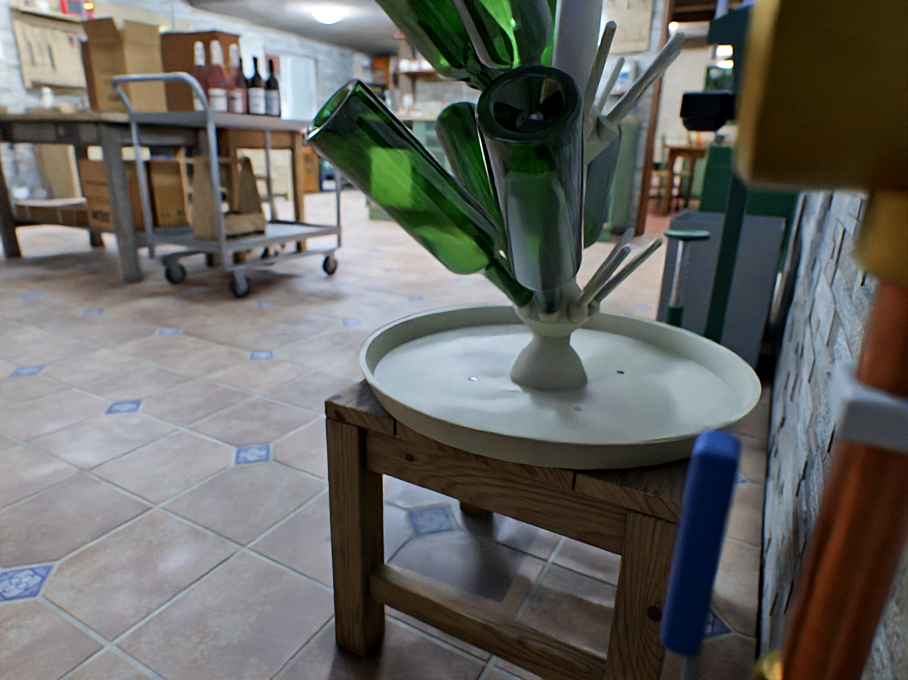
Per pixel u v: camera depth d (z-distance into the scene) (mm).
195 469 1169
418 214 5049
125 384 1564
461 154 4624
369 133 5085
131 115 2366
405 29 5079
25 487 1091
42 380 1573
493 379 715
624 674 554
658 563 505
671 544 494
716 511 170
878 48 106
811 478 609
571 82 602
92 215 2791
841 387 148
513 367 726
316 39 7777
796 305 1355
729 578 912
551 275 607
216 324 2103
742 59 1150
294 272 3001
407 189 4996
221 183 6440
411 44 5273
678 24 7427
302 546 954
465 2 4935
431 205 4880
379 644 771
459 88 5169
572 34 589
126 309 2254
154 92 2695
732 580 908
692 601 181
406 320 841
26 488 1088
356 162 8456
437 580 888
